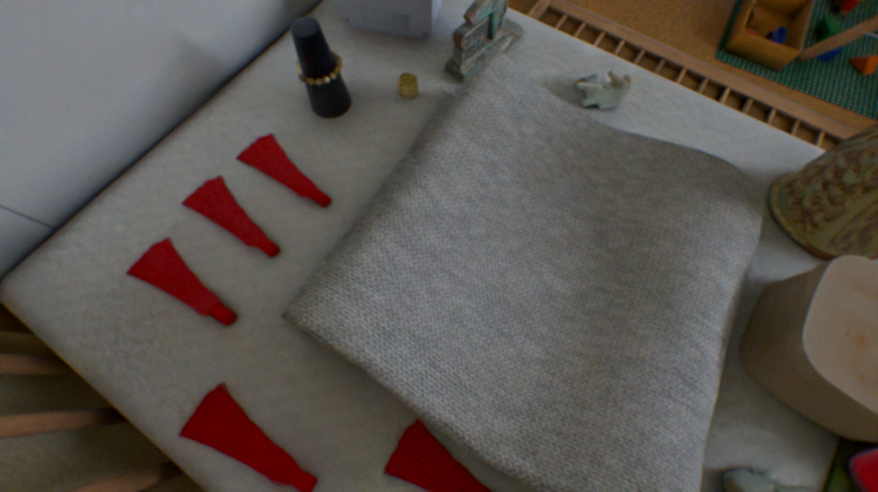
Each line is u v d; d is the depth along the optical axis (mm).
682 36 1293
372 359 221
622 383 232
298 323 222
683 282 260
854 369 237
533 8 1287
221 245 330
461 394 228
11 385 329
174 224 337
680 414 224
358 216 342
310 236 334
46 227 342
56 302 309
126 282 316
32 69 276
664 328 249
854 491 261
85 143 332
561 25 1296
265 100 391
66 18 277
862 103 1181
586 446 212
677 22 1319
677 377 233
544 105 329
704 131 383
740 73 1231
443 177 275
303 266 323
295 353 296
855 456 258
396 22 413
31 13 260
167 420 277
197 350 296
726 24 1314
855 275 261
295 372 290
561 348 253
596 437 214
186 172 357
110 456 330
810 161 337
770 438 277
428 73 408
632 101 397
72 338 298
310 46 312
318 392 285
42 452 288
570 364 245
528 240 290
